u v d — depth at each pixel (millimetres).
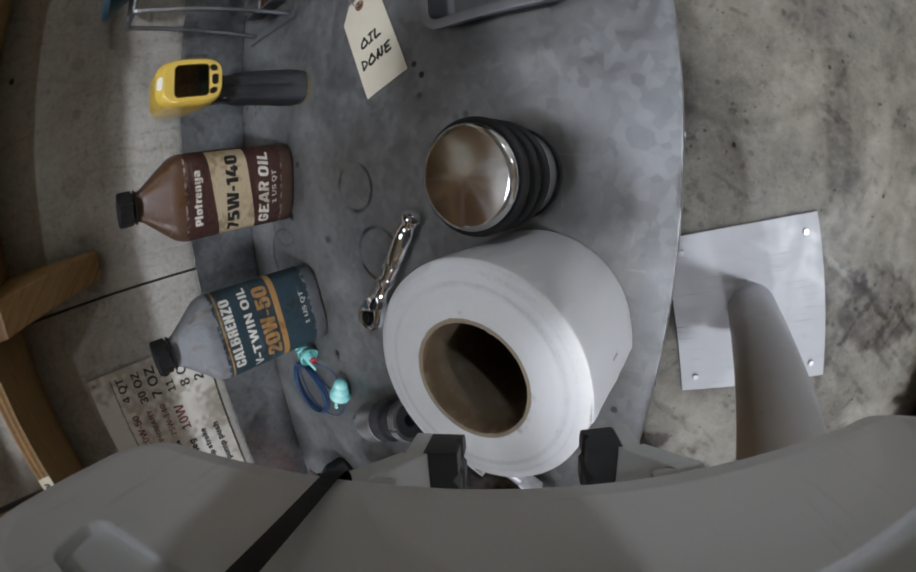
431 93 316
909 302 531
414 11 299
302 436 686
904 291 542
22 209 259
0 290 197
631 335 266
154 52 371
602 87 234
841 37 489
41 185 279
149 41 357
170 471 61
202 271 515
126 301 418
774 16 607
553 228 287
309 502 54
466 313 220
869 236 608
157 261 455
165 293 471
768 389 440
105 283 387
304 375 594
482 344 313
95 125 330
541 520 51
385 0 313
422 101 324
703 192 912
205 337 365
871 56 440
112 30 300
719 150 850
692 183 924
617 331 234
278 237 529
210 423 547
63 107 279
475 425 249
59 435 289
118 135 365
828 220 691
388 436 418
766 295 775
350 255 437
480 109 294
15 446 241
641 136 229
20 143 235
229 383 575
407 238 356
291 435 696
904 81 382
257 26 451
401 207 371
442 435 110
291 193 471
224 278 550
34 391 250
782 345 529
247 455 617
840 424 730
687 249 972
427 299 236
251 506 54
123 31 316
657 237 242
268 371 641
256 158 415
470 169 221
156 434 460
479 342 311
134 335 432
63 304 331
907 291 533
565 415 199
